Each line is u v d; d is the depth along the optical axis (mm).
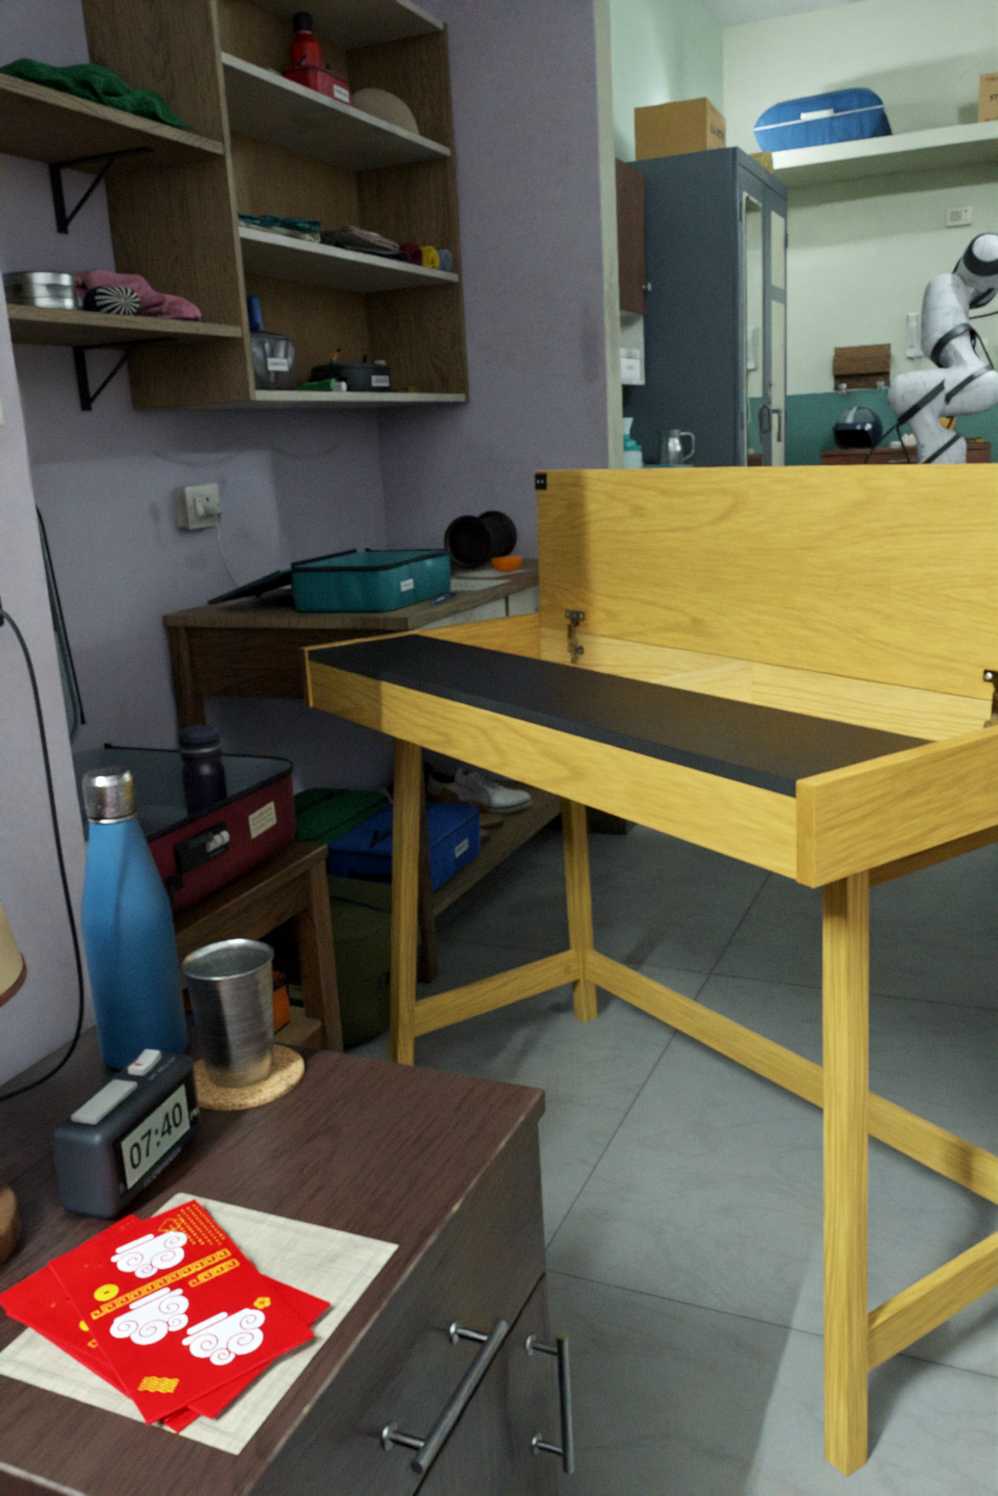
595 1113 1882
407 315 3021
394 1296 745
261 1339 697
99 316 1841
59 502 2151
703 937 2504
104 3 2123
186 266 2185
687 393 4610
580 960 2129
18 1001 1056
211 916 1642
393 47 2871
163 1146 870
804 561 1500
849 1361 1194
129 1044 1019
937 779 1064
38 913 1073
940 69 5777
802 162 5613
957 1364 1346
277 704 2800
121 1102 848
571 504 1877
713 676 1569
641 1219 1624
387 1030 2186
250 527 2672
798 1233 1578
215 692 2410
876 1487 1198
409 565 2302
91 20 2141
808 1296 1464
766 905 2651
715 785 1083
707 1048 2058
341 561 2475
